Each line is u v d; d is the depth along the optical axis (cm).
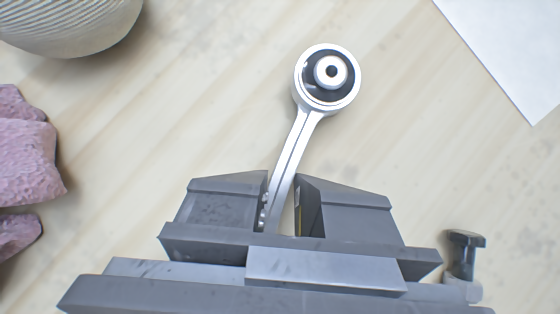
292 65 18.0
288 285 5.2
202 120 17.4
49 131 15.7
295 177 16.0
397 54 18.5
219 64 17.6
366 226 6.8
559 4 19.3
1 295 16.2
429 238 18.1
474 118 18.7
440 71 18.6
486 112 18.7
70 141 16.8
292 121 17.8
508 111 18.8
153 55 17.4
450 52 18.7
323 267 5.3
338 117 18.0
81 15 12.6
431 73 18.6
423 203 18.2
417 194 18.2
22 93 16.8
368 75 18.3
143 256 16.9
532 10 19.2
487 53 18.8
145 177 17.0
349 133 18.0
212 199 7.1
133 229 16.9
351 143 18.0
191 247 5.8
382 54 18.4
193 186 7.2
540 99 18.9
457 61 18.7
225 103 17.6
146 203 17.0
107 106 17.1
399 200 18.1
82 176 16.8
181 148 17.3
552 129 19.0
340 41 18.2
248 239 5.7
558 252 18.7
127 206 16.9
